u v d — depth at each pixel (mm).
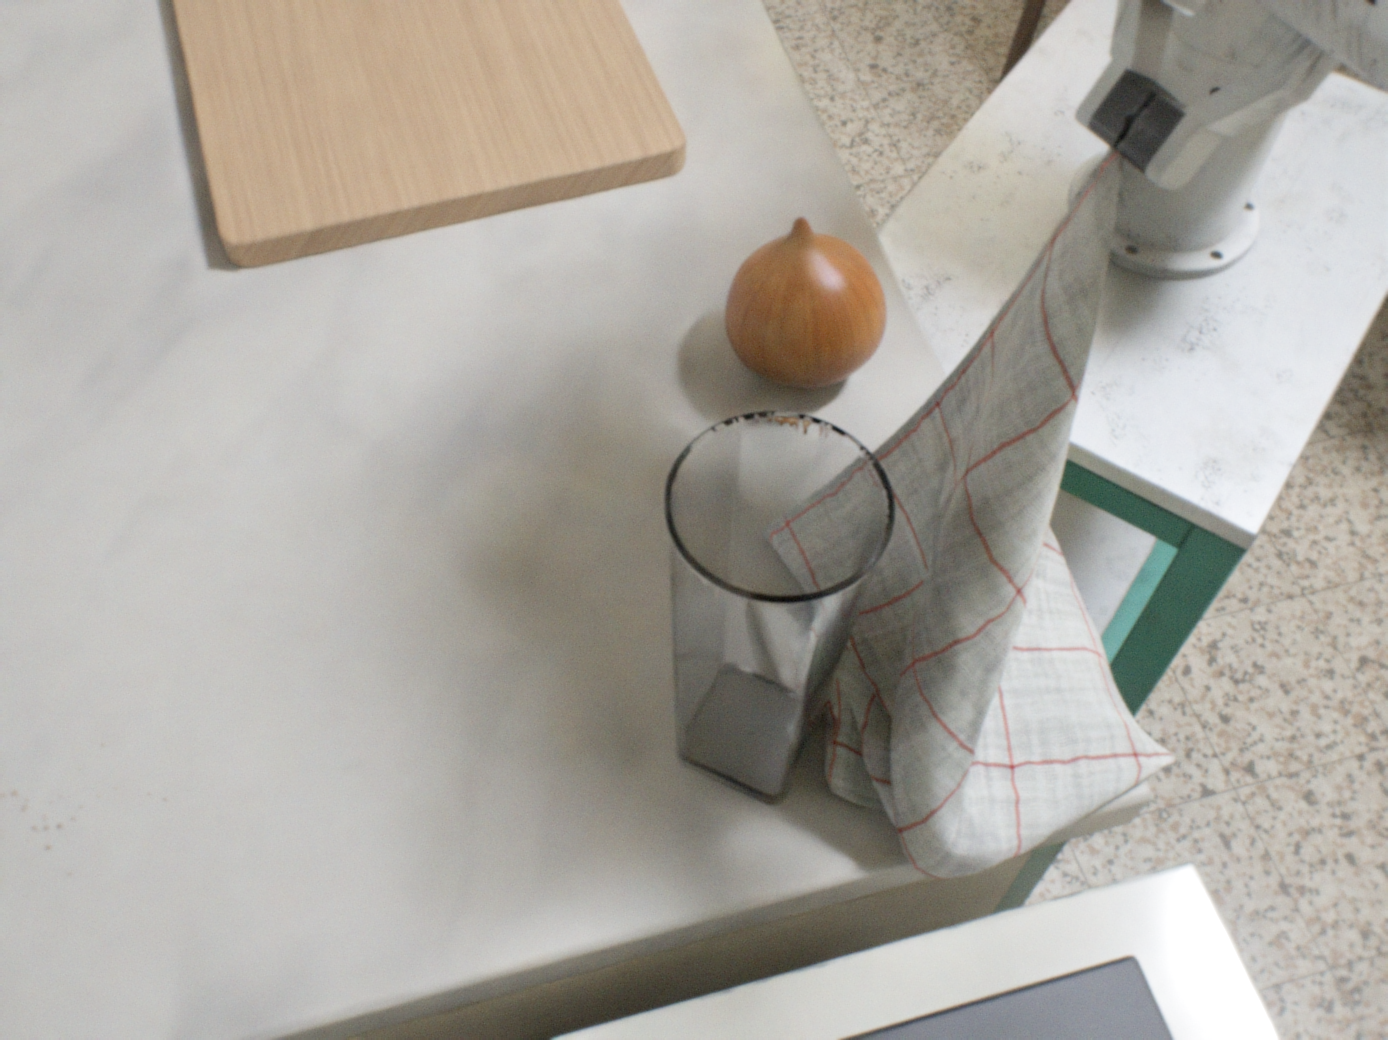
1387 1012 1330
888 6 2211
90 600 559
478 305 653
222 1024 466
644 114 705
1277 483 784
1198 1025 492
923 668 457
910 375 632
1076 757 512
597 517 585
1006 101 969
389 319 647
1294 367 834
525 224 684
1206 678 1532
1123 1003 484
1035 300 394
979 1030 478
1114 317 855
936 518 508
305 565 569
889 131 2040
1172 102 340
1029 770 511
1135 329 849
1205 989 499
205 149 685
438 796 513
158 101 732
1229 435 803
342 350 636
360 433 609
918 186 919
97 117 724
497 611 558
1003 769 510
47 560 569
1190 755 1479
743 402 622
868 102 2077
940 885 538
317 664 544
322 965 477
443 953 480
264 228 654
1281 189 922
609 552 575
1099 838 1425
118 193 692
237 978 475
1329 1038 1315
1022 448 407
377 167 679
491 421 613
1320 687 1528
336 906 489
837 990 497
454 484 594
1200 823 1436
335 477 595
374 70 721
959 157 936
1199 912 515
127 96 734
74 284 657
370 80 717
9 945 480
